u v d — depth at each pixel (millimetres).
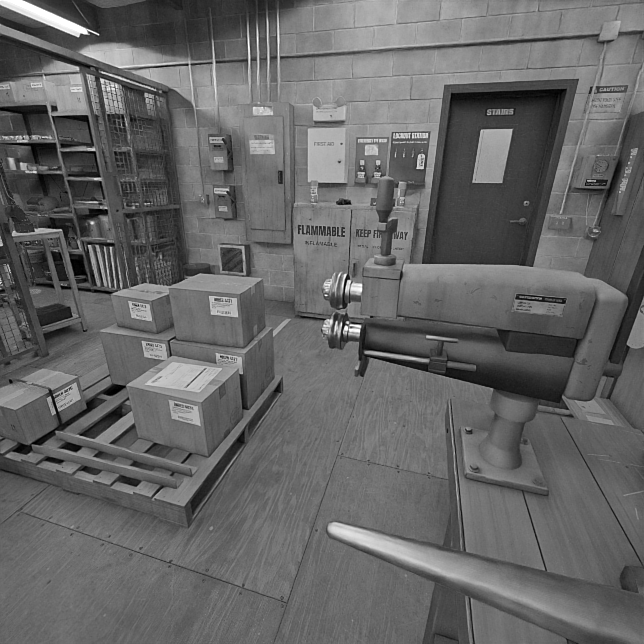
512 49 2697
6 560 1269
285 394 2283
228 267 3934
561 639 362
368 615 1131
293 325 3365
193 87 3458
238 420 1808
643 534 473
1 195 4348
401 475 1672
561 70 2663
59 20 3115
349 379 2471
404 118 3057
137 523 1414
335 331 562
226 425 1695
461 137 3129
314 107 3143
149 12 3319
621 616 253
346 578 1234
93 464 1508
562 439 646
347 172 3327
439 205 3376
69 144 4029
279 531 1394
